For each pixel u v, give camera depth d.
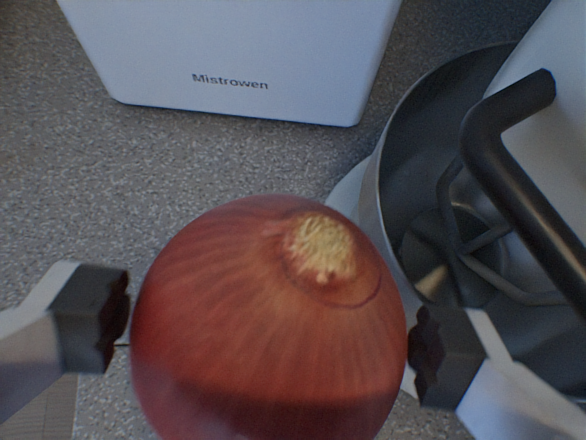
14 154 0.413
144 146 0.422
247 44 0.322
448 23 0.491
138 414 0.347
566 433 0.073
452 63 0.246
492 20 0.495
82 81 0.442
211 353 0.076
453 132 0.327
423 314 0.098
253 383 0.075
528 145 0.133
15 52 0.449
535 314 0.317
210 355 0.076
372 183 0.223
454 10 0.497
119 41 0.331
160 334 0.082
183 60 0.345
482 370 0.086
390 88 0.459
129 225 0.396
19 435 1.133
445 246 0.357
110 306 0.086
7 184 0.403
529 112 0.114
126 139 0.424
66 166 0.411
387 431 0.353
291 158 0.426
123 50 0.340
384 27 0.298
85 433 0.341
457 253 0.335
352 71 0.339
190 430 0.080
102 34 0.325
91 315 0.079
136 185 0.409
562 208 0.133
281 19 0.297
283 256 0.075
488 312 0.330
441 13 0.495
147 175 0.413
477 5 0.501
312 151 0.430
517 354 0.295
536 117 0.125
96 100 0.436
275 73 0.350
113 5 0.298
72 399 1.167
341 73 0.343
